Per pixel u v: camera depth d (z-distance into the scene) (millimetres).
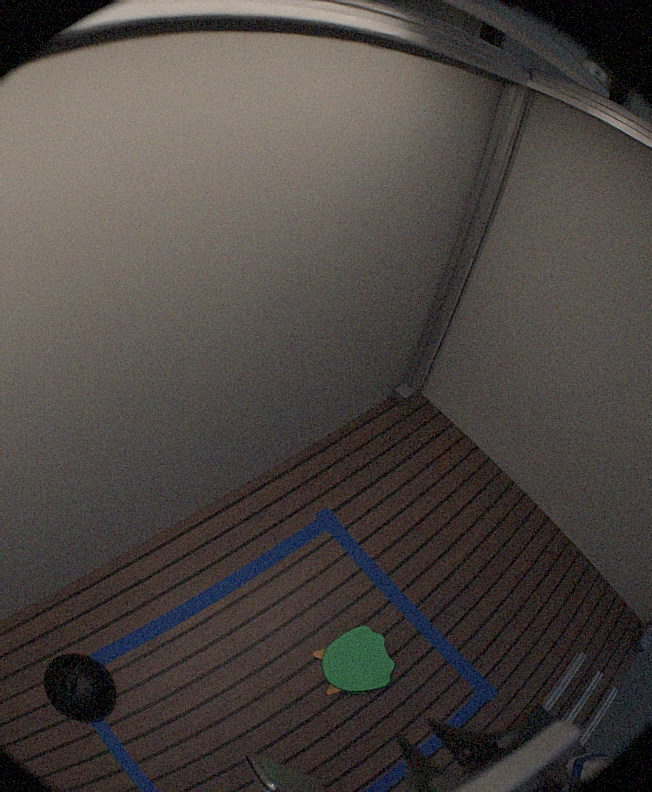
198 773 442
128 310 367
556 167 473
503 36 667
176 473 618
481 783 144
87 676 468
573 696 547
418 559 736
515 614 670
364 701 559
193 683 548
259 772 286
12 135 173
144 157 264
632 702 1051
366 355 757
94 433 443
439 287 757
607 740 951
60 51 146
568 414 679
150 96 224
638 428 555
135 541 673
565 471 733
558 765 135
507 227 610
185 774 436
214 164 312
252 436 693
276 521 758
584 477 696
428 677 590
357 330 675
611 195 423
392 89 347
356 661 582
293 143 343
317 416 801
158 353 433
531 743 161
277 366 601
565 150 442
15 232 231
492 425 857
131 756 438
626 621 646
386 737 516
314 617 650
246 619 634
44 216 241
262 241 418
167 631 599
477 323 771
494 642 633
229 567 690
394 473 852
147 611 615
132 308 369
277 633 625
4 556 449
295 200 402
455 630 649
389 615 663
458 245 673
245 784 441
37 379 339
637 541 618
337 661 583
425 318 812
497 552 755
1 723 397
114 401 434
